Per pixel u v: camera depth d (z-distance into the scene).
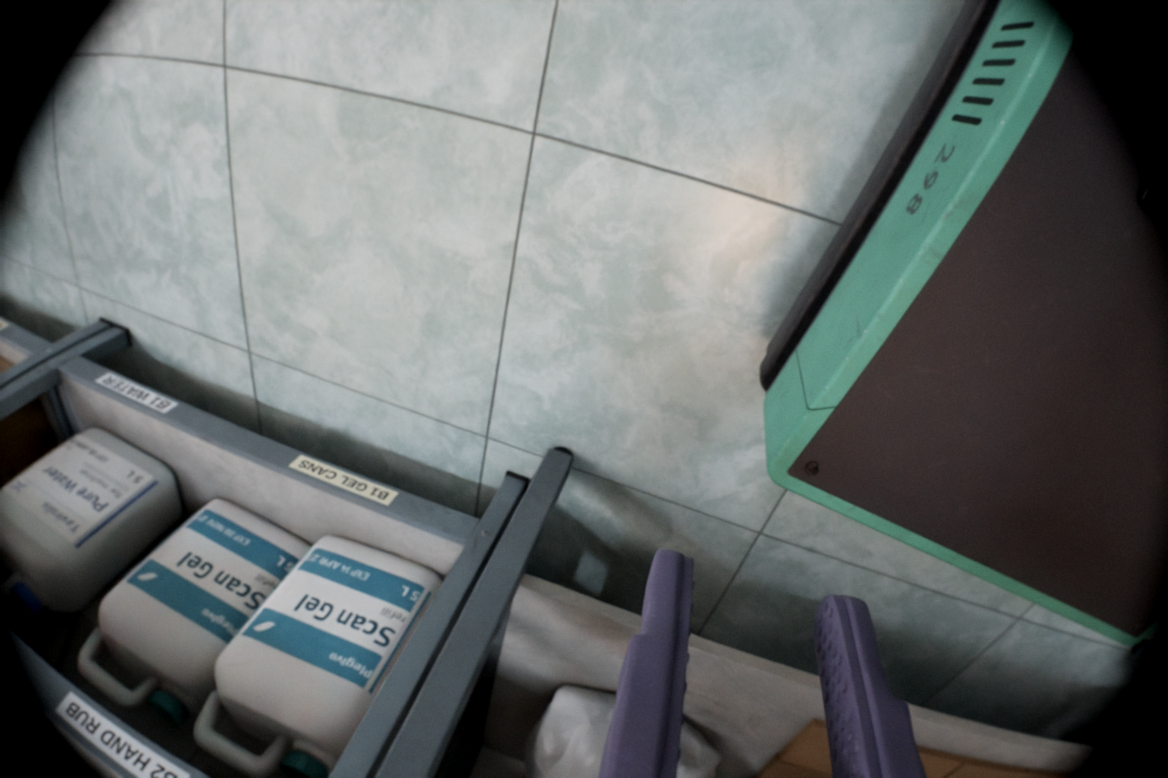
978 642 0.724
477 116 0.540
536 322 0.645
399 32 0.514
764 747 0.643
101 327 0.837
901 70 0.427
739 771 0.688
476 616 0.498
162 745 0.739
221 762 0.750
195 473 0.760
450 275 0.643
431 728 0.407
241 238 0.693
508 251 0.608
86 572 0.643
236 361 0.814
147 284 0.784
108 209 0.729
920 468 0.350
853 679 0.126
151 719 0.765
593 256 0.586
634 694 0.115
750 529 0.725
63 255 0.806
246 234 0.687
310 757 0.527
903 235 0.314
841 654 0.135
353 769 0.433
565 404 0.696
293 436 0.867
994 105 0.254
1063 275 0.268
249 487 0.737
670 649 0.127
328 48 0.538
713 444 0.669
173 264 0.748
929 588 0.698
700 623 0.844
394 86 0.544
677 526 0.753
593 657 0.629
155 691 0.572
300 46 0.543
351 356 0.747
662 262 0.570
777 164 0.494
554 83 0.507
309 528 0.746
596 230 0.571
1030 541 0.355
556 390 0.688
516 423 0.733
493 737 0.810
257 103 0.589
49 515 0.629
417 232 0.625
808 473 0.375
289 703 0.535
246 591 0.668
